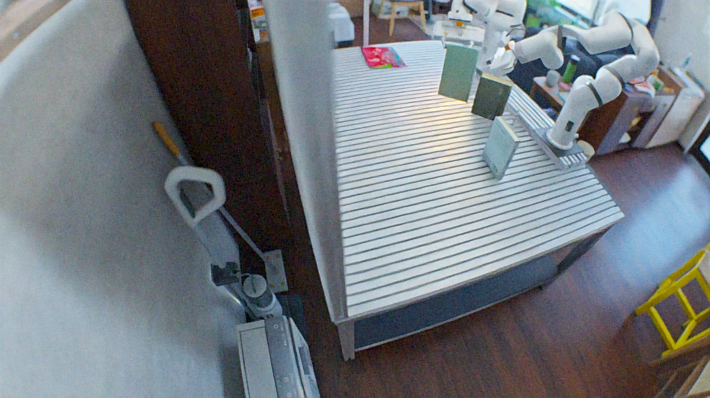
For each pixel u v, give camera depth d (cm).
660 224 182.0
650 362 121.6
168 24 72.7
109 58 57.3
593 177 114.0
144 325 56.3
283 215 154.3
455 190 108.7
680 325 132.7
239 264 160.0
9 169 26.7
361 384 130.9
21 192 29.0
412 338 144.0
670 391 108.8
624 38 71.0
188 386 66.3
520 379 128.7
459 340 142.6
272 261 167.4
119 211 57.1
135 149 68.9
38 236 31.6
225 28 79.8
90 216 46.3
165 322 66.0
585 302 150.5
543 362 132.7
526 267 140.4
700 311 135.2
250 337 96.5
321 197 40.4
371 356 138.9
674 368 116.8
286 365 91.3
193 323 82.4
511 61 92.9
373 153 119.6
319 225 44.9
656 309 142.3
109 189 54.4
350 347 115.5
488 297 131.9
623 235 177.2
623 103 168.6
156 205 76.7
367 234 97.7
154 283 66.1
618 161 223.0
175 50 79.4
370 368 135.4
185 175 64.2
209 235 119.9
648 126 201.0
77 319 36.2
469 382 129.8
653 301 128.0
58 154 38.7
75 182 43.0
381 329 124.4
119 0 60.3
